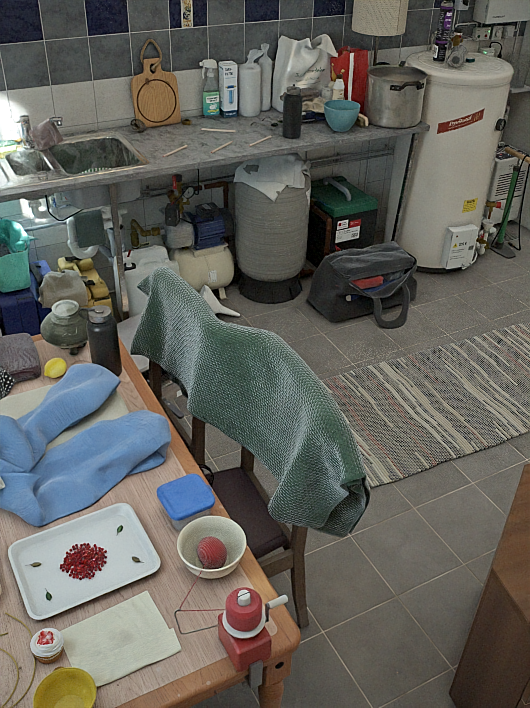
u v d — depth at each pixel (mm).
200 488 1792
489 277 4283
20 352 2258
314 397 1846
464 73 3619
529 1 4170
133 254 3614
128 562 1678
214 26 3495
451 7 3601
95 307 2147
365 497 1874
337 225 4023
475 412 3259
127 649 1497
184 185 3892
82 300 3380
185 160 3193
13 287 3149
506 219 4440
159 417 1941
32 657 1478
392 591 2480
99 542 1723
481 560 2594
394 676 2223
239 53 3631
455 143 3794
